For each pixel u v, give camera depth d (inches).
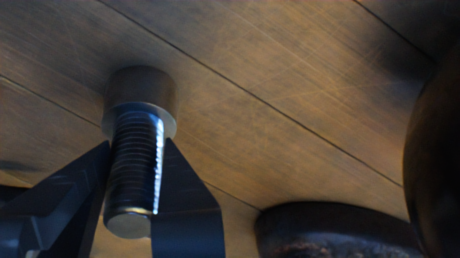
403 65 10.02
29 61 10.40
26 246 7.25
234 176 12.29
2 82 10.78
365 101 10.64
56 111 11.23
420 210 7.90
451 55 8.11
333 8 9.30
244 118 11.10
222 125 11.26
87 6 9.52
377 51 9.84
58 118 11.36
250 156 11.83
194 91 10.69
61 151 12.03
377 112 10.81
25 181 12.81
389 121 10.95
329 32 9.62
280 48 9.90
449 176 7.27
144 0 9.38
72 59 10.31
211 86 10.58
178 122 11.26
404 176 8.50
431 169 7.58
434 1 9.11
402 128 11.06
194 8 9.44
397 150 11.48
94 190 9.22
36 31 9.93
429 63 9.96
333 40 9.73
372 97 10.56
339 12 9.35
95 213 9.22
